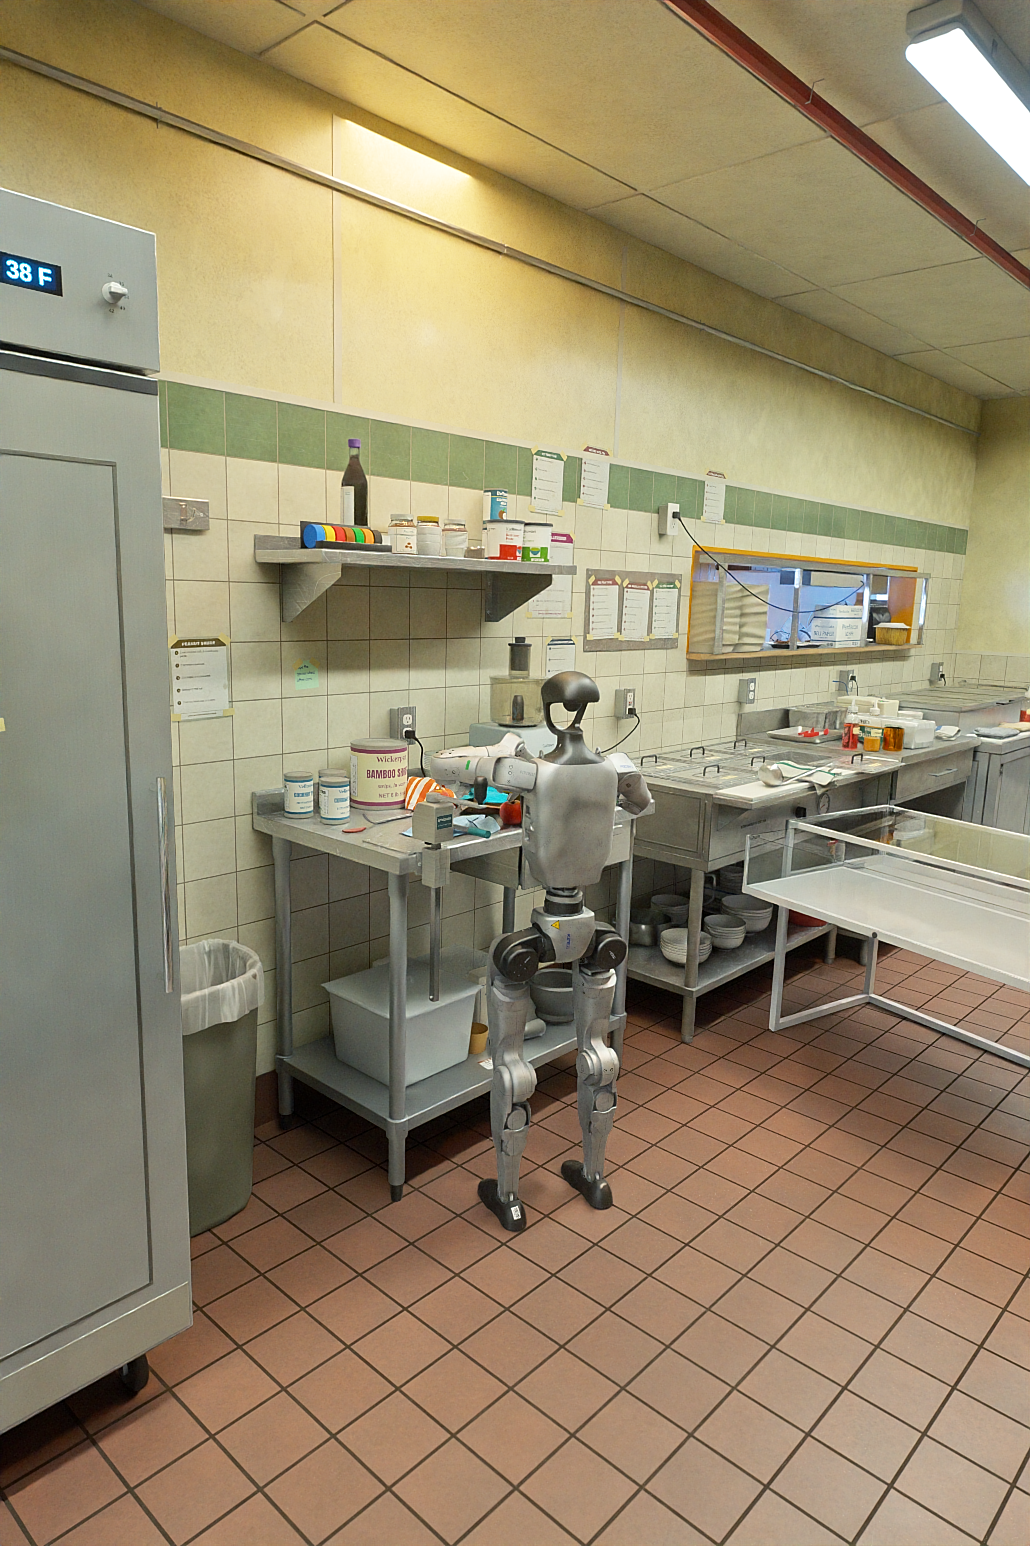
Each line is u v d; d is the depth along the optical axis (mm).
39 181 2034
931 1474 1735
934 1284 2222
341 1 2100
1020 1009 3757
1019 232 3273
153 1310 1752
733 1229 2397
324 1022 2923
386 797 2709
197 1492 1663
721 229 3317
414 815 2274
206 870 2558
